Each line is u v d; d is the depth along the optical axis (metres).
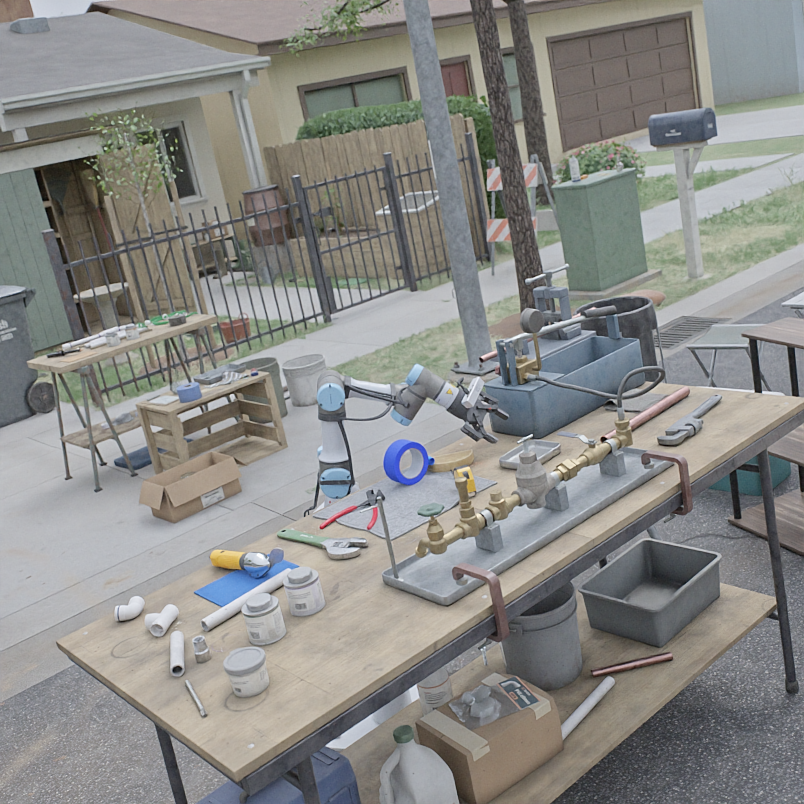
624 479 2.430
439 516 2.446
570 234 8.102
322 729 1.740
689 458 2.484
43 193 10.633
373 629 1.987
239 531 4.882
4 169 10.030
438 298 9.243
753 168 13.172
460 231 6.350
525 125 13.480
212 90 12.446
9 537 5.403
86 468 6.329
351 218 11.946
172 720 1.816
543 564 2.107
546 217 9.586
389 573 2.176
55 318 10.496
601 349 3.192
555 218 9.473
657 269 8.434
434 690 2.629
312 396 6.674
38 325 10.391
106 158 10.602
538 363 2.823
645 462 2.410
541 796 2.310
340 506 2.618
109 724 3.468
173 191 8.579
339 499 2.923
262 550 2.459
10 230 10.123
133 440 6.727
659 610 2.729
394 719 2.706
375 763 2.543
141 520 5.257
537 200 13.676
